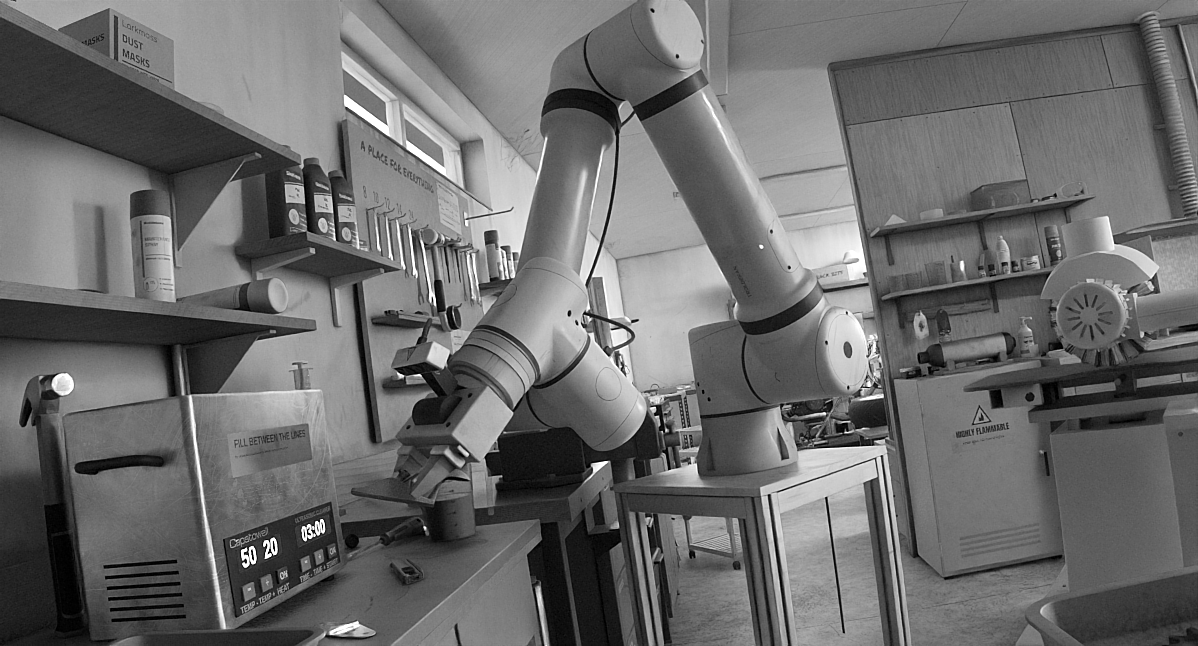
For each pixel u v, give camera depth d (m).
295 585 0.910
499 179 4.069
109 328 1.024
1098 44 3.690
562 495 1.475
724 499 1.290
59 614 0.848
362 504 1.768
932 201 3.753
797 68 3.891
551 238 1.166
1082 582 2.206
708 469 1.446
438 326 2.683
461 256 3.077
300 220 1.645
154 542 0.758
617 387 1.000
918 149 3.777
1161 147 3.618
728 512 1.284
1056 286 2.184
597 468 1.866
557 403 0.987
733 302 8.521
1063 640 0.384
